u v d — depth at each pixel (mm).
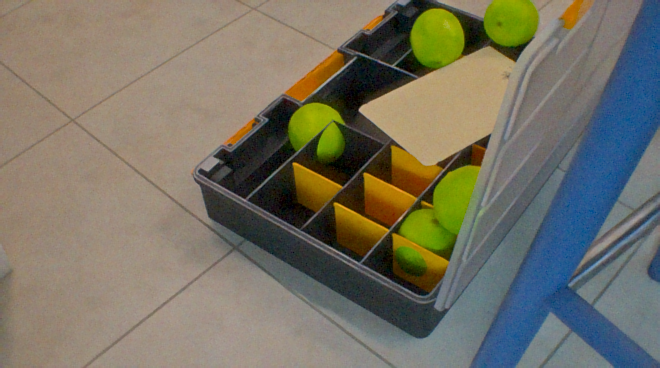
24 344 763
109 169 935
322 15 1137
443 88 891
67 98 1038
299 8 1154
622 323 742
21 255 846
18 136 989
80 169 938
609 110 363
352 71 964
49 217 885
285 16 1141
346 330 758
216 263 825
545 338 737
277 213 854
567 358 720
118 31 1143
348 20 1125
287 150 915
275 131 916
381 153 835
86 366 742
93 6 1199
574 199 405
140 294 801
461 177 713
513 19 902
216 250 837
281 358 740
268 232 801
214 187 807
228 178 840
